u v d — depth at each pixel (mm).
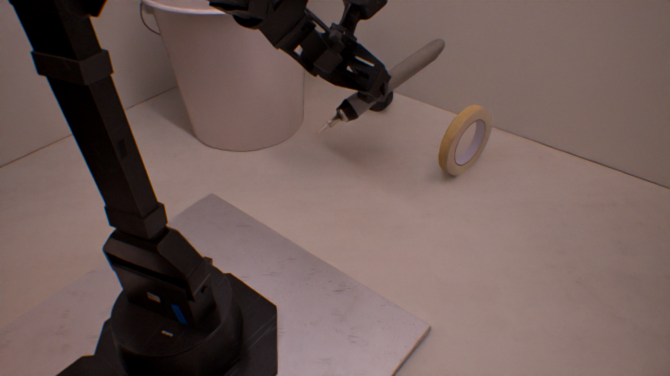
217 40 743
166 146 911
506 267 668
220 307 515
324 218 751
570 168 832
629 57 730
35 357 568
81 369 495
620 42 728
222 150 897
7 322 617
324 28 617
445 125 944
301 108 927
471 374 549
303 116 963
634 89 747
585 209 753
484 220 739
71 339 585
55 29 312
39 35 322
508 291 636
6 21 793
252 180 827
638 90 744
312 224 741
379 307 610
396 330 584
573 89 806
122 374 539
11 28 802
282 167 853
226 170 850
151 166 864
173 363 481
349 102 763
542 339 581
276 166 855
